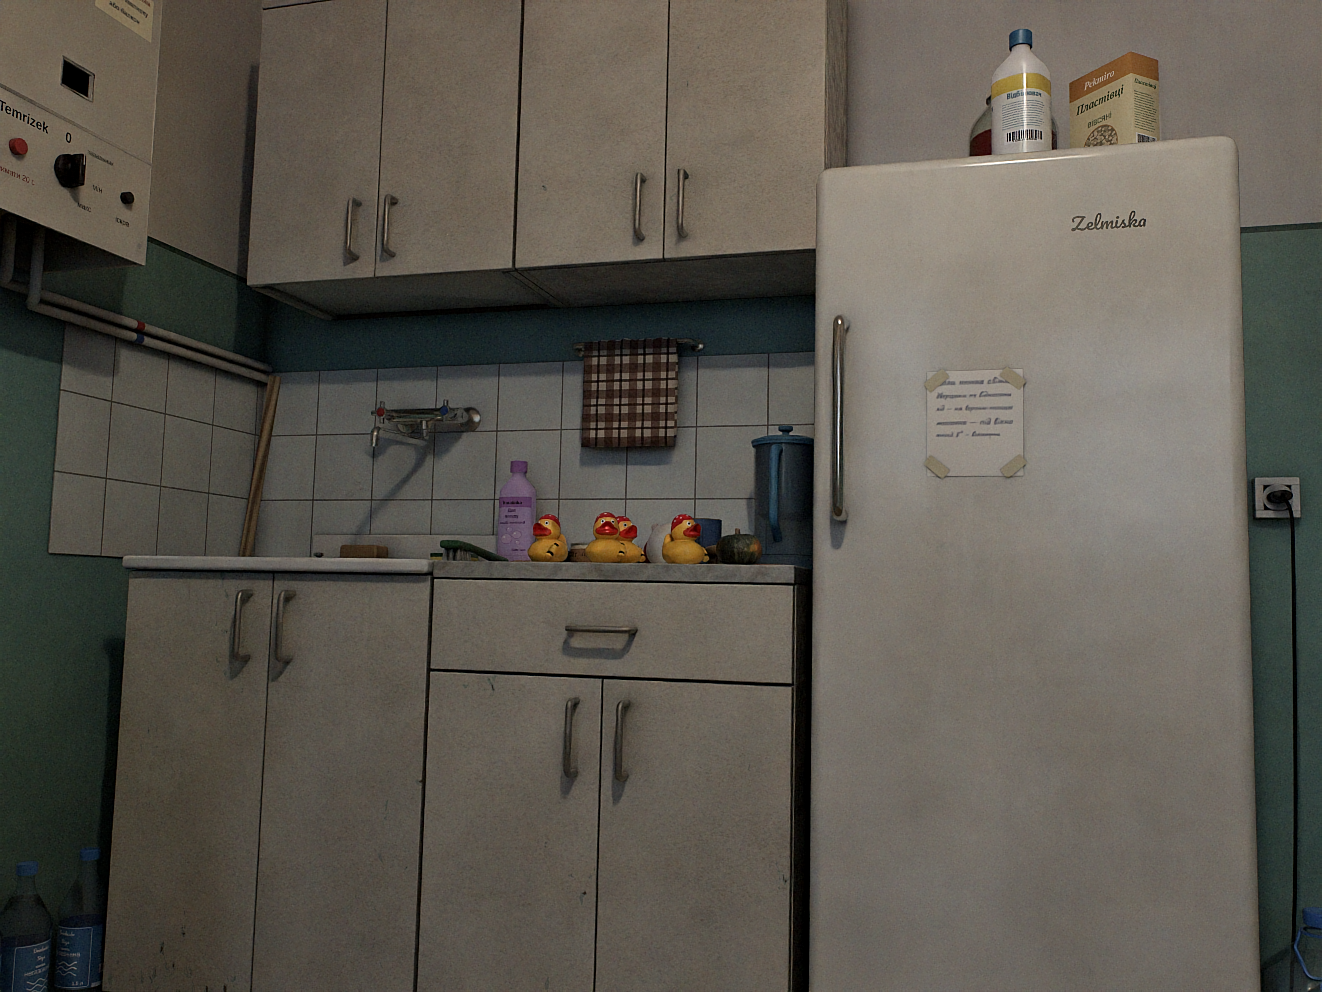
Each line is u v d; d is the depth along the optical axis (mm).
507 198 2221
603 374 2389
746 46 2114
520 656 1821
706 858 1707
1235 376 1526
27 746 2029
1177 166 1571
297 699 1925
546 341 2497
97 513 2185
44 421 2070
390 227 2287
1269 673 2042
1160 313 1558
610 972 1731
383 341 2610
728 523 2340
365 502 2577
